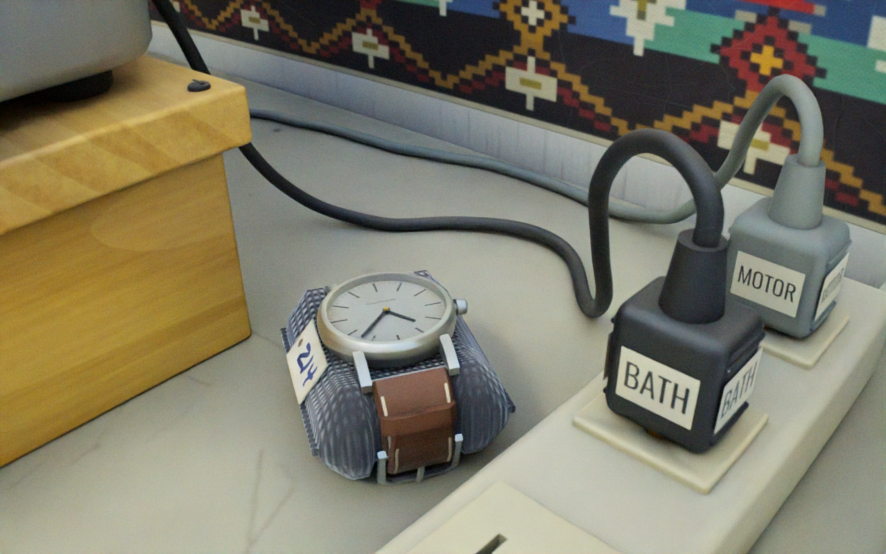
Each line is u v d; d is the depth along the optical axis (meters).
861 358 0.215
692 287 0.161
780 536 0.196
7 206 0.186
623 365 0.175
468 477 0.217
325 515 0.206
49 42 0.195
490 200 0.367
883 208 0.290
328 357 0.214
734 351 0.159
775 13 0.289
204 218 0.243
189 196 0.236
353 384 0.198
